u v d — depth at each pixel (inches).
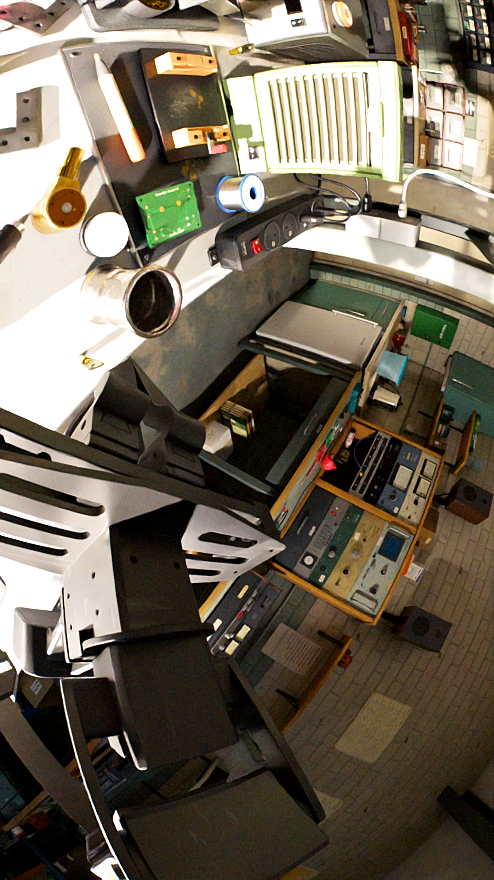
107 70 3.85
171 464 4.36
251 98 8.05
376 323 70.43
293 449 56.12
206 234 12.90
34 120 3.99
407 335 87.41
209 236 13.12
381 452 65.24
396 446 65.28
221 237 13.17
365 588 50.26
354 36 4.75
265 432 88.31
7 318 7.52
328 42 5.13
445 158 32.94
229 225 13.74
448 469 70.91
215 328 67.09
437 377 88.60
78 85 3.91
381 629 54.07
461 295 66.45
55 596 18.99
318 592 51.30
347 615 57.63
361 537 55.93
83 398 11.79
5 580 14.46
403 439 65.29
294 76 6.35
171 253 11.92
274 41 5.42
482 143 28.05
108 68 3.82
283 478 53.26
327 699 47.61
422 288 73.23
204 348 67.17
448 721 36.66
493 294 14.82
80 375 11.16
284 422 89.09
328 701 47.29
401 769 32.69
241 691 2.82
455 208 48.14
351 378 63.73
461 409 74.07
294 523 60.19
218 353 72.32
